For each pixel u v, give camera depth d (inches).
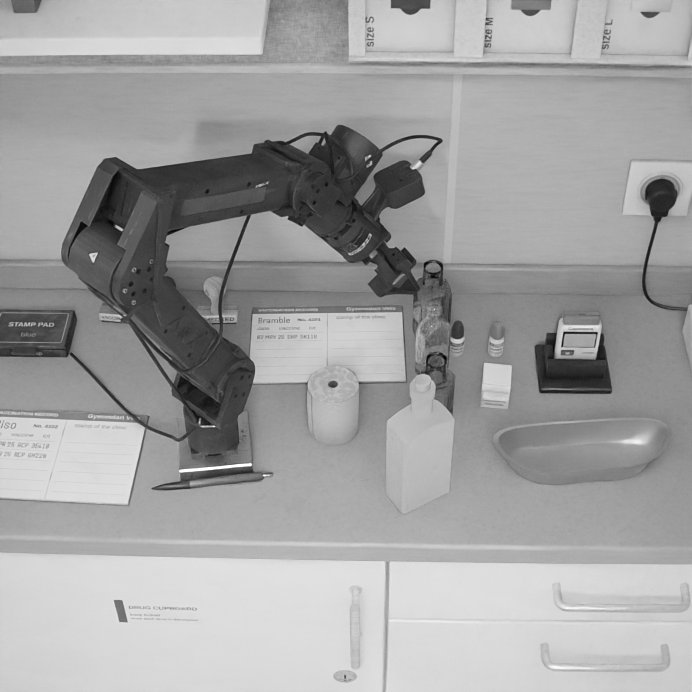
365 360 63.51
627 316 65.74
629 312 65.95
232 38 44.11
